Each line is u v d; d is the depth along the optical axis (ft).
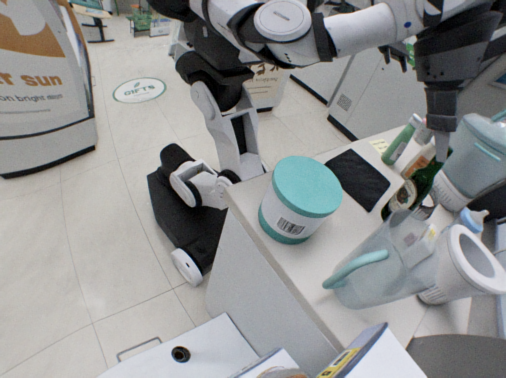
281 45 0.909
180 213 3.870
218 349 2.108
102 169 4.578
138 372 1.691
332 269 1.202
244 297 1.752
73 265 3.155
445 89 0.844
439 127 0.888
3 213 3.249
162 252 3.918
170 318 3.251
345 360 0.494
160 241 4.032
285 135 6.954
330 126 8.080
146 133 5.600
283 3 0.785
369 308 1.093
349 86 6.900
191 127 6.142
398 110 5.843
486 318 1.096
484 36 0.715
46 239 3.212
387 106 6.099
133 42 9.895
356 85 6.675
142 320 3.073
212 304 2.886
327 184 1.112
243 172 2.638
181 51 7.711
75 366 2.351
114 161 4.804
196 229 3.772
